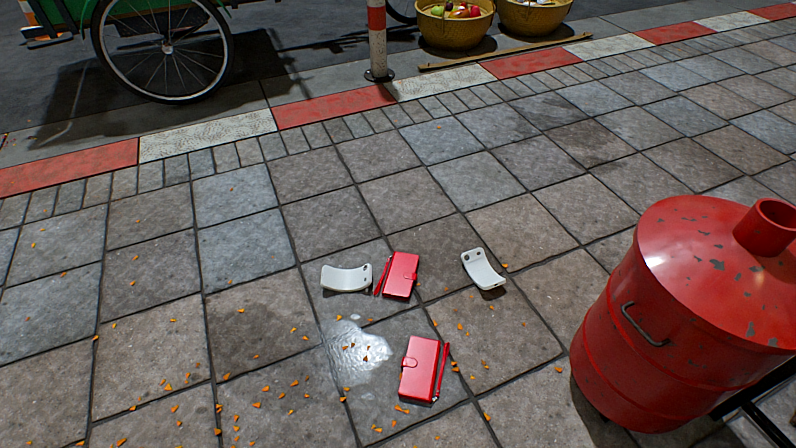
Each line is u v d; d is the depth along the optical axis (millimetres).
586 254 1322
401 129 1834
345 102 1994
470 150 1720
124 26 1806
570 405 987
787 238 563
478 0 2488
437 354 1061
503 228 1403
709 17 2854
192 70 2255
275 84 2129
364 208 1475
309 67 2267
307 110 1943
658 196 1516
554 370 1049
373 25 1959
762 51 2453
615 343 781
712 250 618
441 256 1317
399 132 1823
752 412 857
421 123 1868
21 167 1649
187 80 2171
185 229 1409
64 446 921
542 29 2496
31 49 2498
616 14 2863
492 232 1390
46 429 944
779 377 780
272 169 1634
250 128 1837
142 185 1569
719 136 1798
